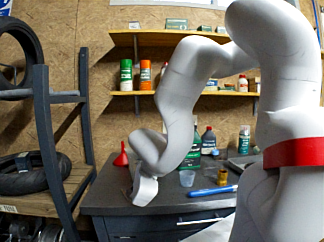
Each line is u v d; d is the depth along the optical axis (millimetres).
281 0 160
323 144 120
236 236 254
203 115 1086
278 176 206
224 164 844
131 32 737
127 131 1057
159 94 328
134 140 406
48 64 932
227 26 218
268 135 188
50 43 909
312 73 174
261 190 201
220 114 1096
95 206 487
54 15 875
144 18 942
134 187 497
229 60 323
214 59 285
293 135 142
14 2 815
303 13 1022
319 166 123
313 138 126
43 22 875
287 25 161
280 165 149
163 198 548
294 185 135
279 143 157
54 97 587
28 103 960
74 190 707
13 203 563
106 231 537
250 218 245
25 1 825
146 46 971
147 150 378
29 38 689
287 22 159
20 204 567
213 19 980
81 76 928
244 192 240
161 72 910
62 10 874
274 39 177
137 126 1058
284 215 141
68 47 927
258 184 216
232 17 199
